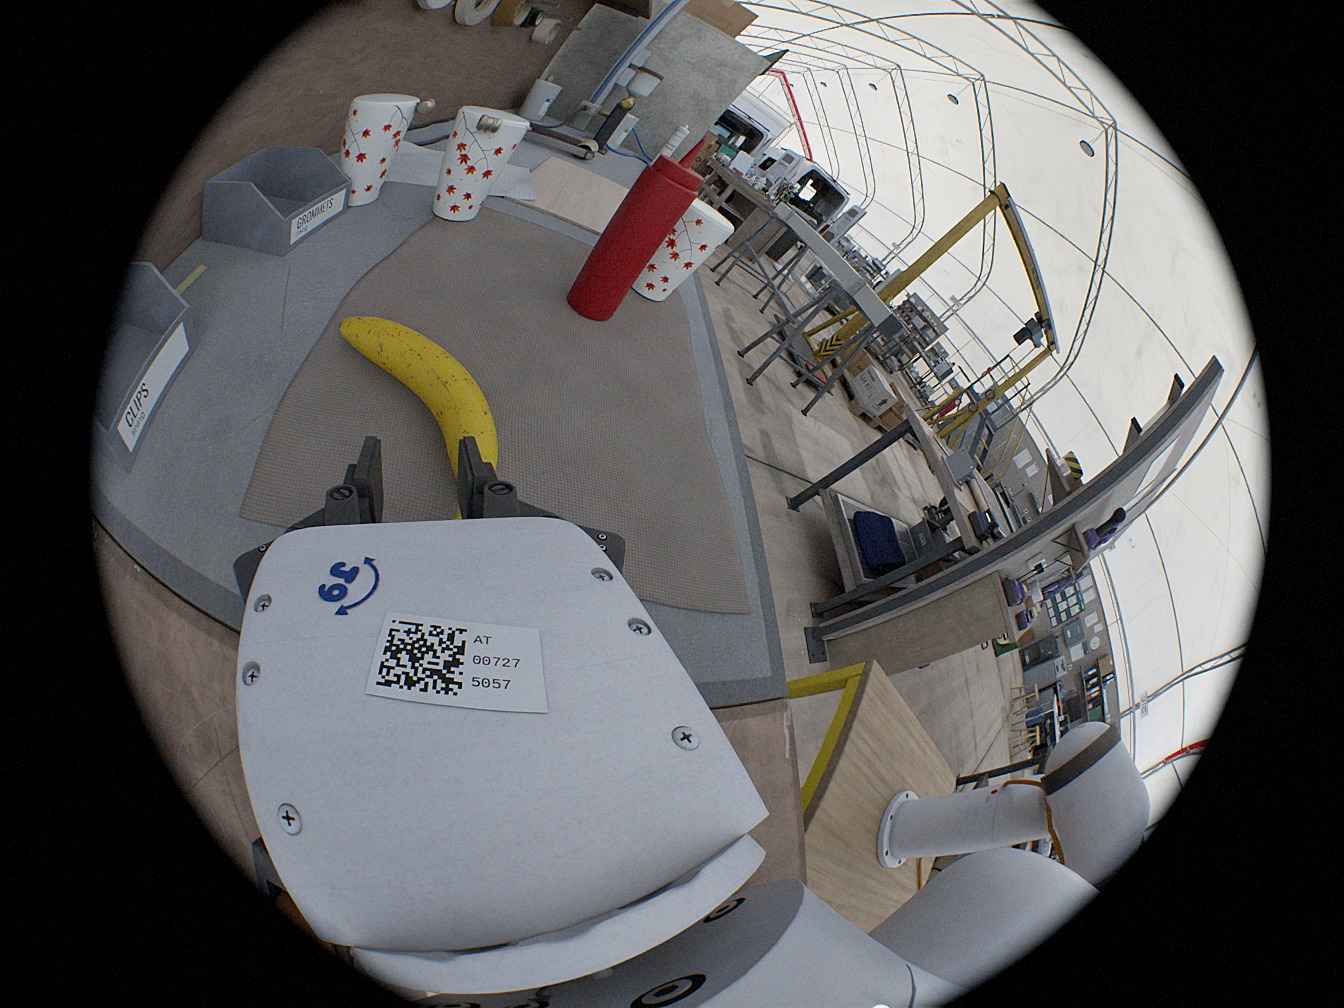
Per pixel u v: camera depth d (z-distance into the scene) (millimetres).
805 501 2047
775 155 9425
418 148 361
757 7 3082
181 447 71
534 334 303
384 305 219
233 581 84
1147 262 1605
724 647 253
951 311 8466
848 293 2117
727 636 260
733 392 2381
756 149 8348
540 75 801
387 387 197
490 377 252
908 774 357
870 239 11646
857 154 10776
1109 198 1738
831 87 8652
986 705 2636
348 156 175
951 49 2089
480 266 305
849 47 4441
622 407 318
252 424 120
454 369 197
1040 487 5480
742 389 2477
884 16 1971
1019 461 6039
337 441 160
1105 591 3719
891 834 267
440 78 340
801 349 3500
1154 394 2559
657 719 55
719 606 266
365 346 176
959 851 184
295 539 57
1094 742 114
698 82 967
